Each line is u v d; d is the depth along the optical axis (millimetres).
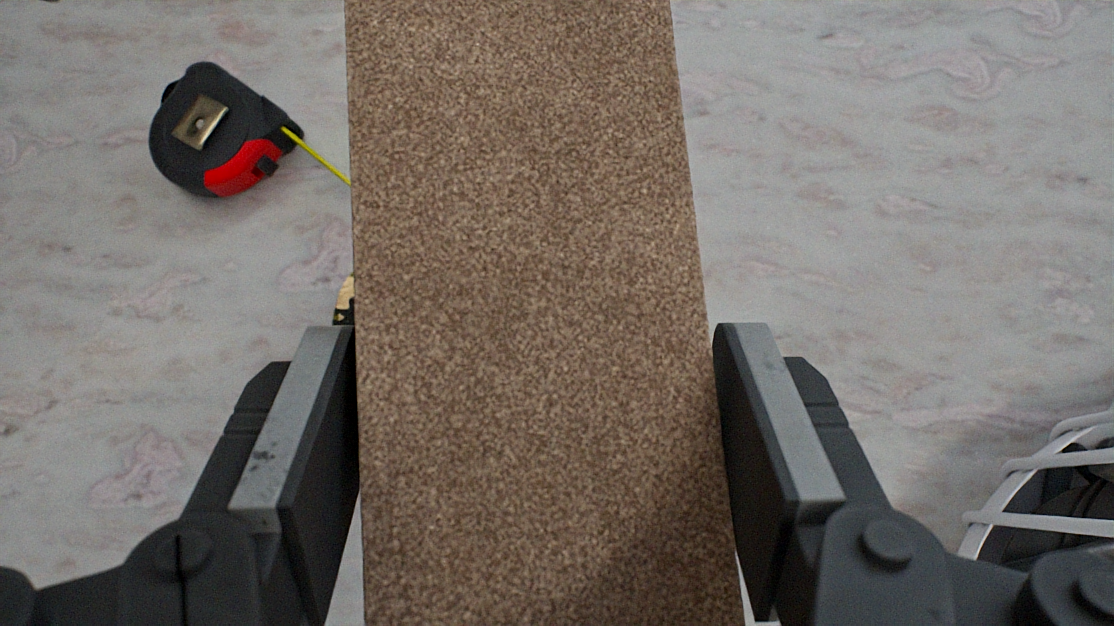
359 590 395
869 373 391
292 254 434
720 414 113
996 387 384
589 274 109
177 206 446
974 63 417
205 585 72
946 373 387
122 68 467
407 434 102
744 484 100
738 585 103
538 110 114
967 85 415
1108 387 379
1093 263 391
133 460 419
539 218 110
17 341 439
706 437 107
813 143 417
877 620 70
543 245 110
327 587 96
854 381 391
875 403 388
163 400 424
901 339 393
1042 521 268
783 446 90
